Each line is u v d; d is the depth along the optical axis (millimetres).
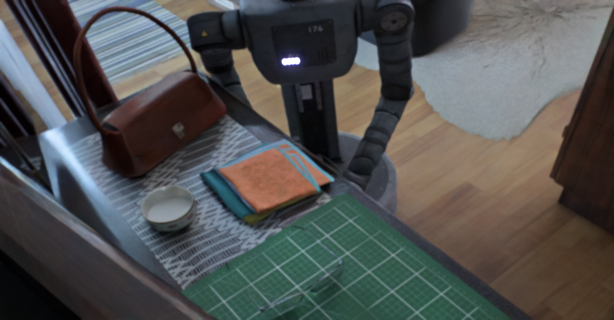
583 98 1501
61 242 156
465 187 1919
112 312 139
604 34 1342
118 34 2798
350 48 1228
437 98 2250
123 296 142
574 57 2364
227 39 1172
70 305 145
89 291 144
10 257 159
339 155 1746
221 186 1026
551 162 1967
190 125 1137
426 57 2447
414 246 918
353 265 902
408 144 2088
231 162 1079
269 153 1066
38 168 942
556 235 1751
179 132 1114
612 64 1370
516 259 1702
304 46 1192
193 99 1126
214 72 1454
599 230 1751
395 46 1257
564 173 1721
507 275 1665
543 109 2163
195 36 1167
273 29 1153
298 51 1201
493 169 1966
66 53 1173
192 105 1127
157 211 1014
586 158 1616
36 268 152
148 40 2735
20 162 590
